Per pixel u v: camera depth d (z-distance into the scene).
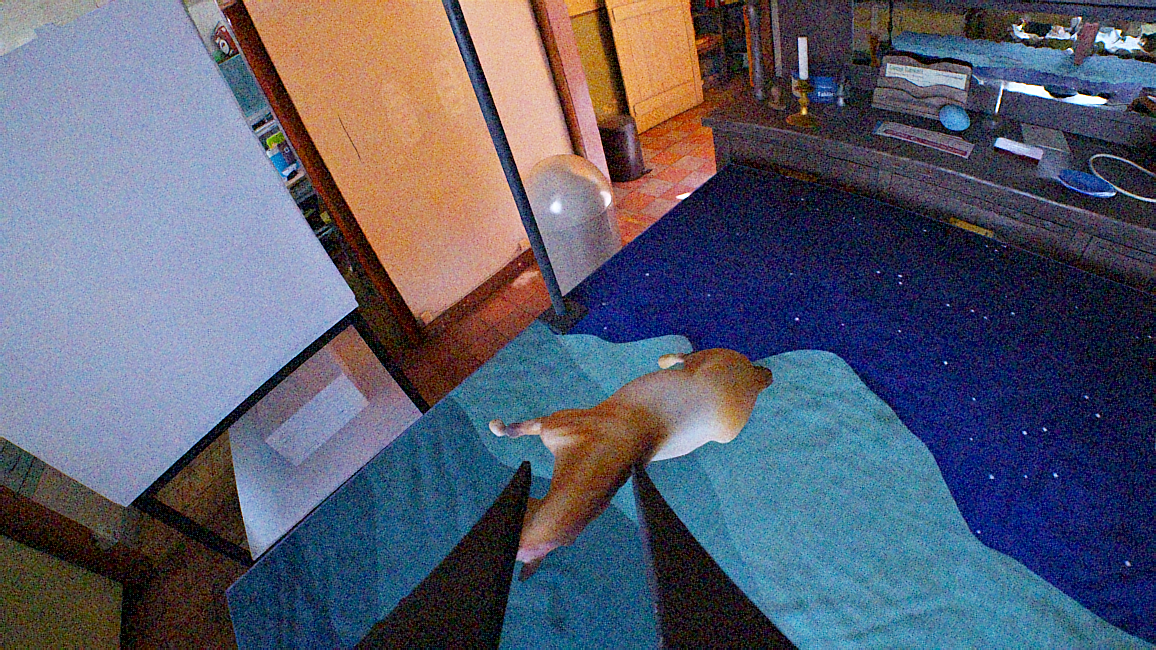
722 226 0.780
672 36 3.077
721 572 0.117
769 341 0.567
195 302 0.807
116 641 1.029
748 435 0.479
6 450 1.072
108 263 0.633
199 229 0.760
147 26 0.524
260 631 0.410
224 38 2.820
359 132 1.468
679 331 0.623
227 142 0.735
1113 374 0.346
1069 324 0.416
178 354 0.809
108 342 0.675
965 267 0.551
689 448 0.232
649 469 0.484
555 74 1.943
